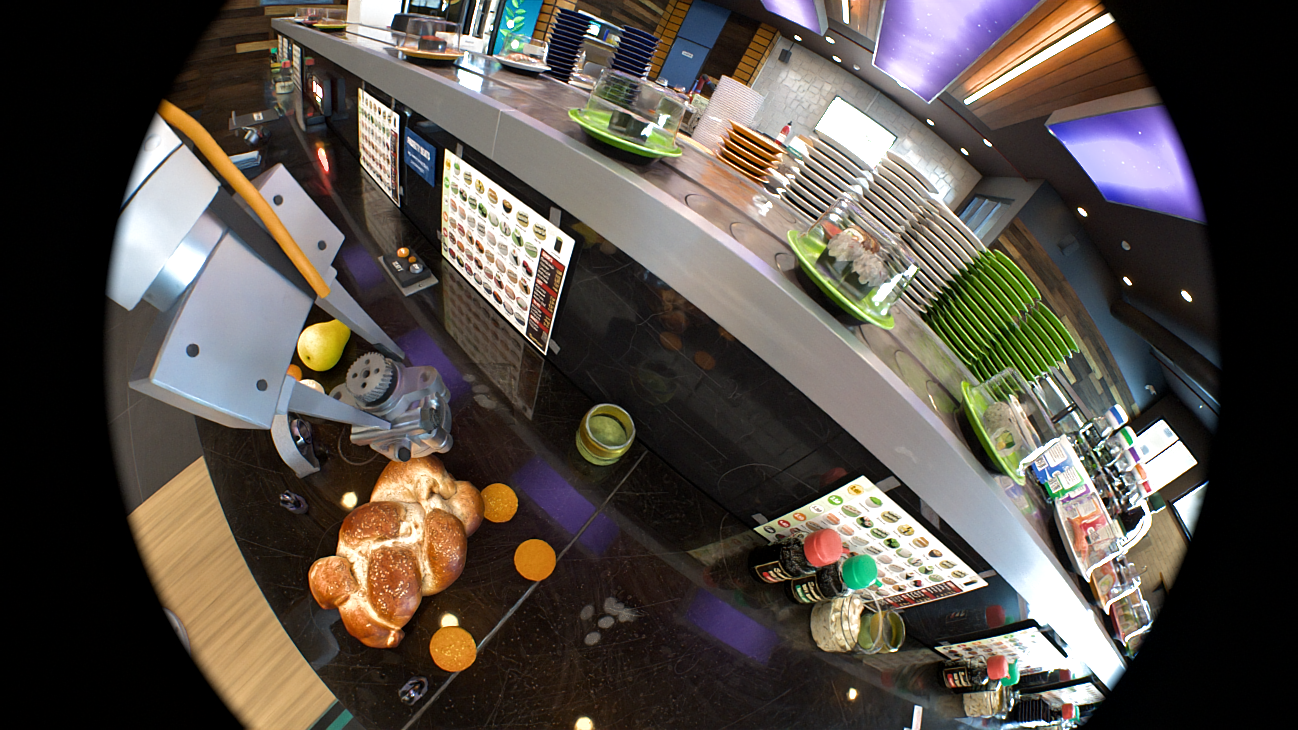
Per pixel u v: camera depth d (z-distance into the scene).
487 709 0.194
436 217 0.531
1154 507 0.178
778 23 3.814
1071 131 0.996
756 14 3.885
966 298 0.526
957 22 1.078
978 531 0.254
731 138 0.602
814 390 0.297
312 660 0.139
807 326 0.272
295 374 0.295
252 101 0.586
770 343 0.299
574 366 0.507
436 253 0.557
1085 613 0.179
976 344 0.534
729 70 4.960
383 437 0.215
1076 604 0.188
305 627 0.155
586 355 0.478
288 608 0.155
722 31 4.567
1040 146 1.747
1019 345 0.466
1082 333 2.441
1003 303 0.461
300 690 0.151
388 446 0.224
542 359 0.517
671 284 0.323
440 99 0.354
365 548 0.213
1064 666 0.233
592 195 0.317
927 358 0.373
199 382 0.060
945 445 0.244
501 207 0.409
